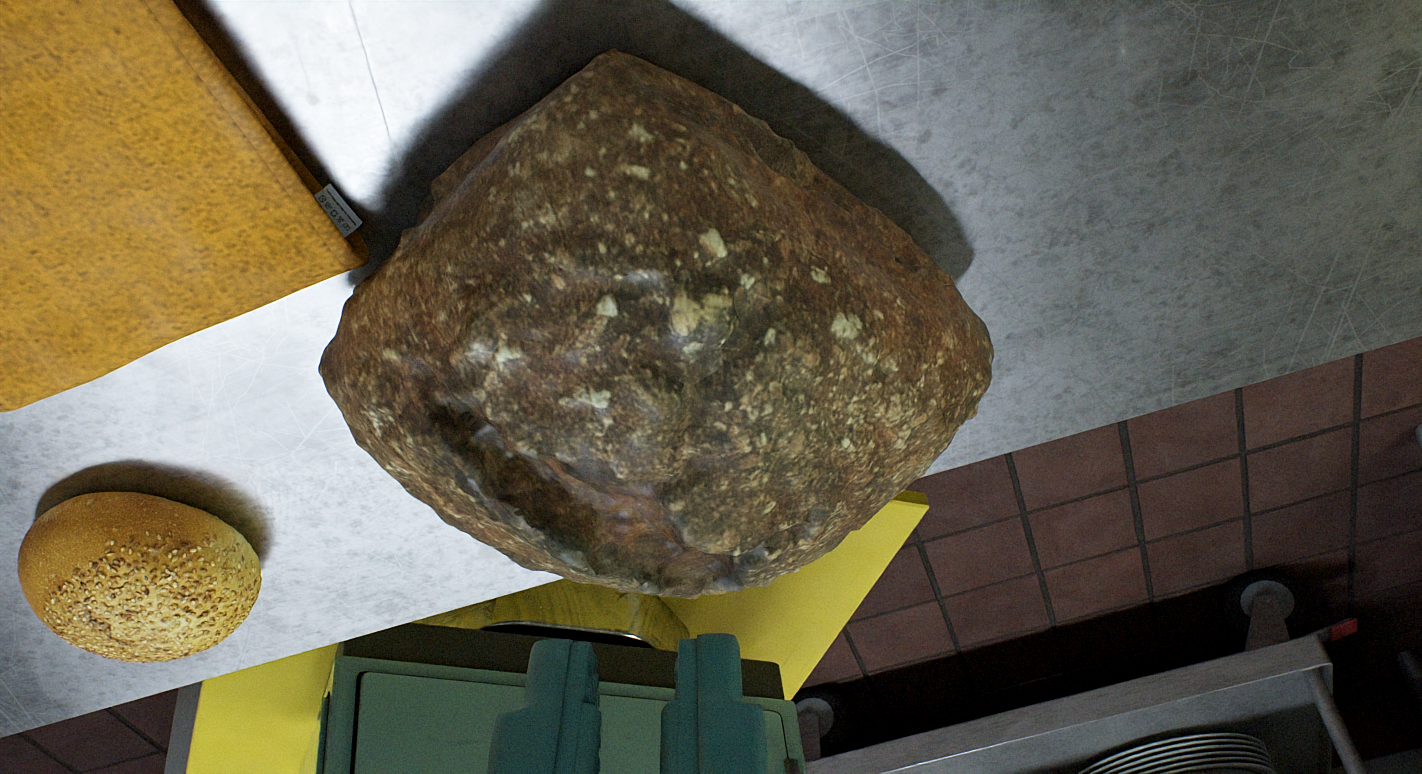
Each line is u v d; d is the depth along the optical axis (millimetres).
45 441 445
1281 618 2083
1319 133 406
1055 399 480
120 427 444
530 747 224
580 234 332
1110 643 2275
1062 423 489
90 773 2250
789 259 348
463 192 349
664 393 341
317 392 442
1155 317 455
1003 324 450
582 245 332
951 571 2081
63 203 365
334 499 480
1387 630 2333
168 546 454
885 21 364
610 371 340
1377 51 387
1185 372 476
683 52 365
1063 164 405
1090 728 2090
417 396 360
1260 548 2119
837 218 365
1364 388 1869
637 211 331
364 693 697
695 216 336
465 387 347
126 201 366
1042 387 475
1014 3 364
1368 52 387
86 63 335
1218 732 2140
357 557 504
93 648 470
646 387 340
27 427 440
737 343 343
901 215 413
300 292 411
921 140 393
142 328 392
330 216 385
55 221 368
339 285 411
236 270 384
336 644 841
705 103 360
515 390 345
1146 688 2035
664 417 344
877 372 368
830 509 381
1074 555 2083
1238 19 375
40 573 454
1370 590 2237
